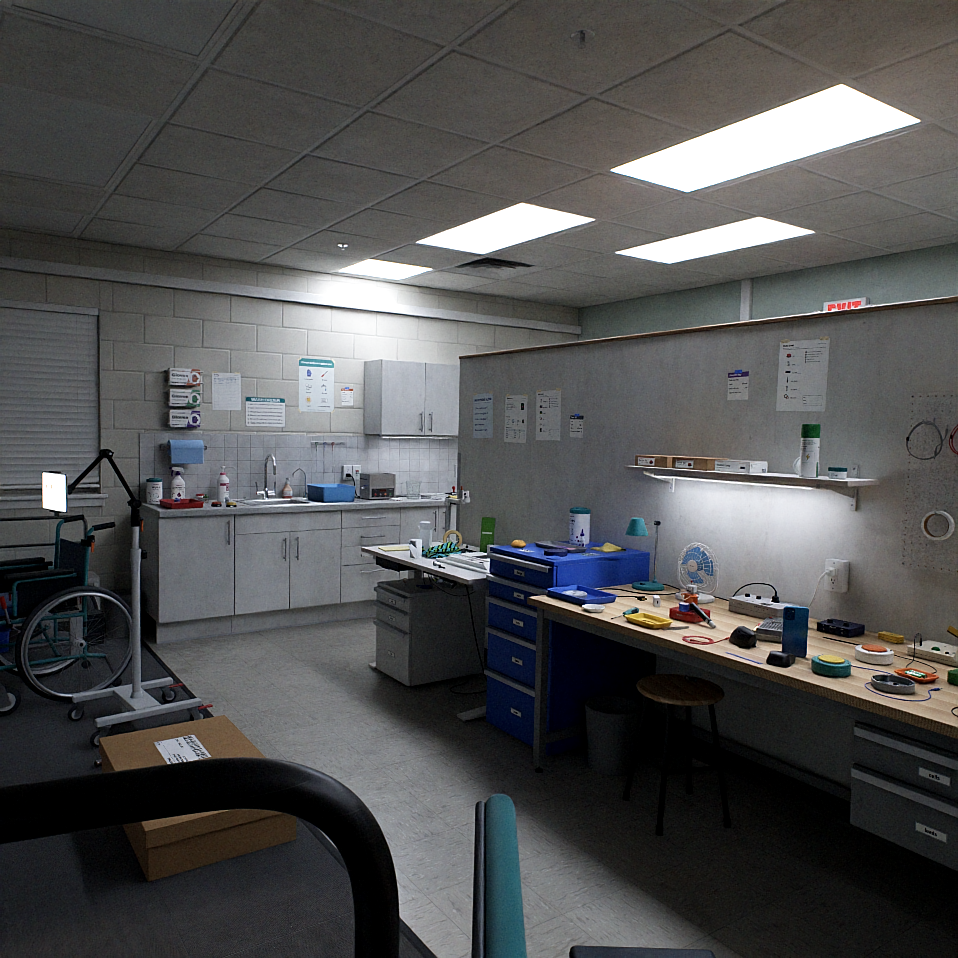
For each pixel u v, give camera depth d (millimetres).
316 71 2726
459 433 5164
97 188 4165
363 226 4809
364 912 498
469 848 2773
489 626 3860
